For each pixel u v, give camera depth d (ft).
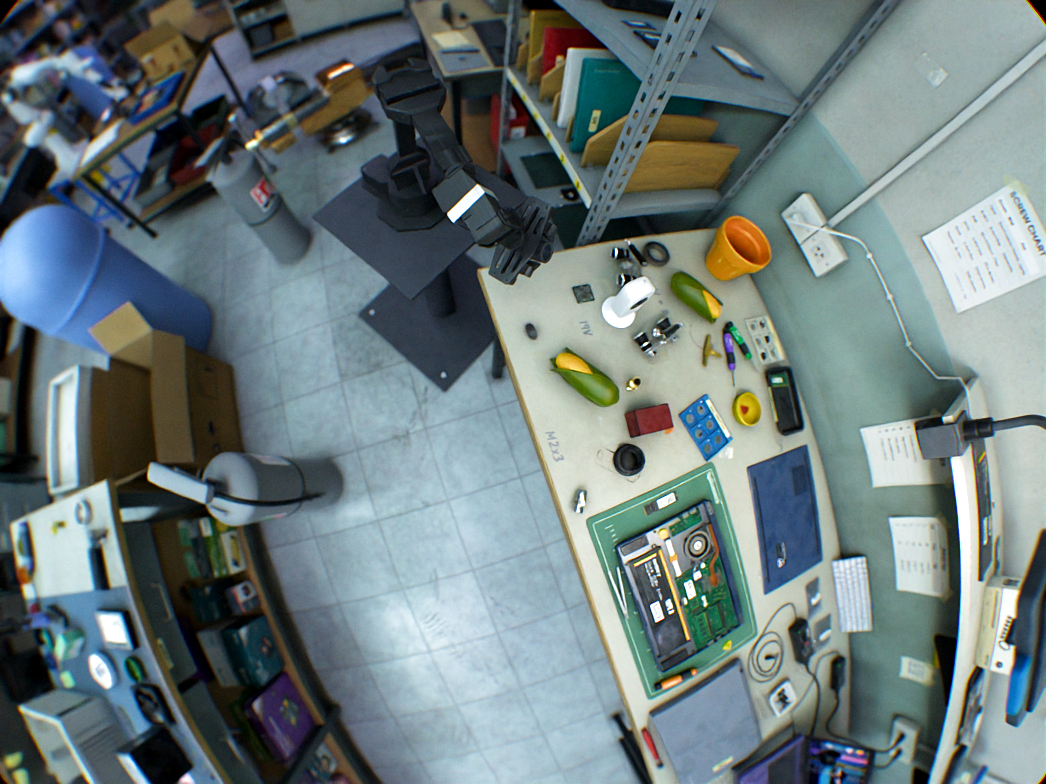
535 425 2.223
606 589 2.062
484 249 5.194
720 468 2.293
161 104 2.556
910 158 0.992
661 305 2.489
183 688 1.642
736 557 2.170
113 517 1.658
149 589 1.798
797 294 2.276
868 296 1.667
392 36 6.455
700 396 2.380
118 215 4.141
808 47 1.171
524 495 4.557
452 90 3.151
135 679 1.321
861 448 2.001
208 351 4.435
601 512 2.150
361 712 3.659
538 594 4.313
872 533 1.943
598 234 2.652
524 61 2.601
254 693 2.611
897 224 1.277
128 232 4.635
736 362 2.471
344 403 4.542
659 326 2.393
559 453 2.204
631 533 2.141
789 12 1.100
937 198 0.959
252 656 2.753
